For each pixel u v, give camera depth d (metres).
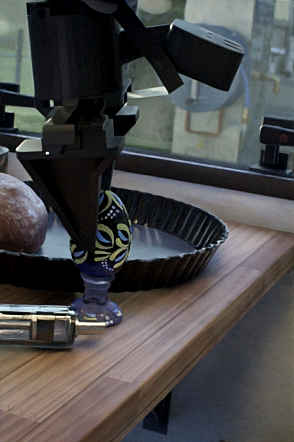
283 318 0.865
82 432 0.389
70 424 0.395
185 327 0.542
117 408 0.421
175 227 0.782
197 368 0.920
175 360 0.499
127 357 0.484
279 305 0.864
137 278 0.595
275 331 0.872
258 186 0.844
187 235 0.768
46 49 0.466
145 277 0.602
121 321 0.543
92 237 0.503
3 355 0.469
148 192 0.818
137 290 0.604
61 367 0.461
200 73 0.462
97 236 0.510
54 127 0.421
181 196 0.887
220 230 0.707
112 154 0.450
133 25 0.457
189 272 0.633
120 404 0.424
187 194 0.884
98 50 0.466
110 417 0.413
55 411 0.407
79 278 0.583
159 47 0.457
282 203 0.842
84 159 0.480
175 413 0.943
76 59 0.463
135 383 0.449
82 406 0.416
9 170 0.973
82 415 0.406
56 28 0.458
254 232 0.823
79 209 0.497
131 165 0.900
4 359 0.464
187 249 0.731
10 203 0.637
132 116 0.530
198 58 0.459
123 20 0.456
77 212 0.498
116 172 0.915
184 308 0.579
